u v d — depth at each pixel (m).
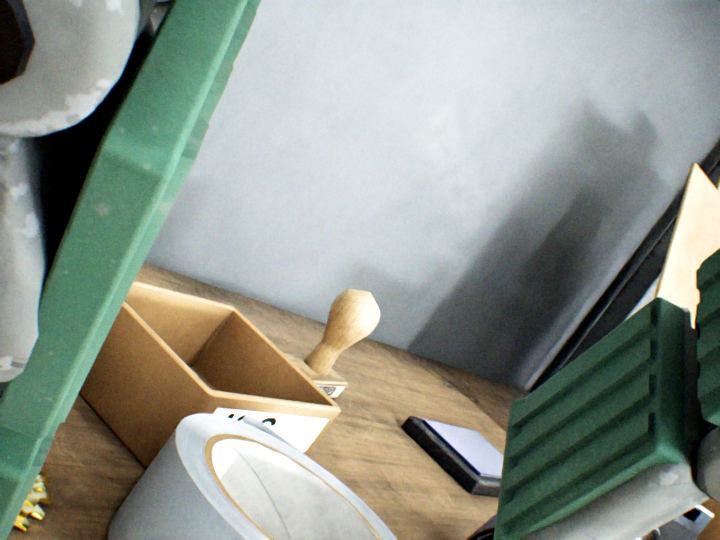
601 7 0.966
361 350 0.932
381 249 0.953
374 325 0.704
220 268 0.821
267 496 0.446
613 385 0.119
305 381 0.570
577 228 1.188
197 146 0.053
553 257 1.189
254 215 0.812
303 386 0.570
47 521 0.378
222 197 0.777
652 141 1.190
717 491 0.109
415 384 0.952
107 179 0.051
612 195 1.200
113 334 0.483
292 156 0.803
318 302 0.935
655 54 1.082
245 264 0.838
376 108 0.836
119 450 0.465
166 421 0.463
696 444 0.110
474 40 0.869
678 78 1.146
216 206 0.778
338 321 0.698
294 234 0.858
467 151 0.955
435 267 1.033
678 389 0.113
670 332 0.117
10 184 0.054
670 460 0.108
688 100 1.192
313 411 0.536
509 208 1.063
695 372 0.116
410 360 1.028
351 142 0.839
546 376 1.371
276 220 0.833
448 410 0.946
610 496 0.115
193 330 0.581
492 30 0.878
